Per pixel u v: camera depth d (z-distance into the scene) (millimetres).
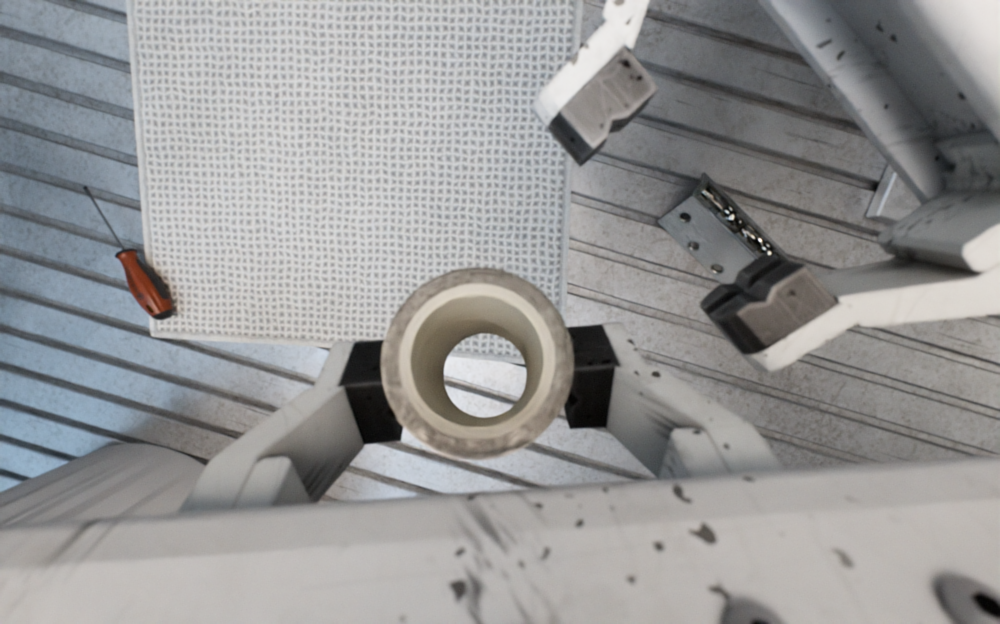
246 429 459
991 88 59
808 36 82
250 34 397
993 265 68
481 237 414
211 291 436
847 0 77
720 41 381
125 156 434
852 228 409
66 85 415
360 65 396
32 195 433
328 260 425
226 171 417
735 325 81
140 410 464
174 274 435
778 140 390
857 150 387
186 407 459
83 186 441
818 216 401
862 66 82
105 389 461
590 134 76
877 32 77
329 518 51
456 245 416
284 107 405
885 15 73
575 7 379
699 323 430
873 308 74
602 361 84
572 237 412
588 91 75
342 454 86
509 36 386
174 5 396
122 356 454
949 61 60
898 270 81
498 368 435
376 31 391
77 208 433
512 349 428
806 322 77
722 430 67
